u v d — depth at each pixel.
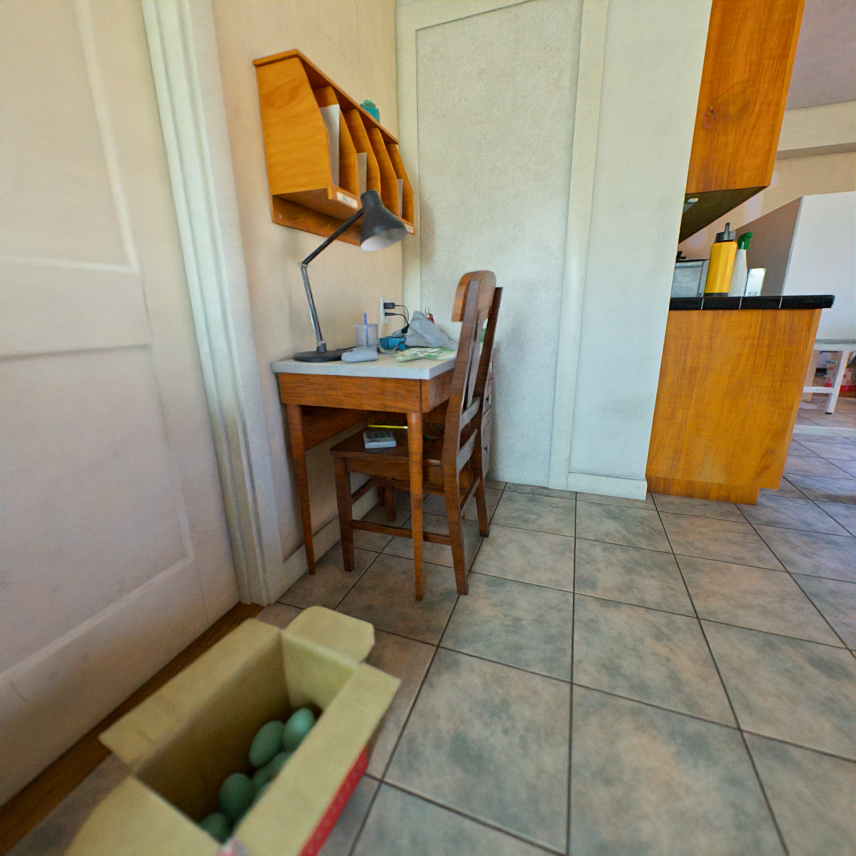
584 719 0.900
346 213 1.361
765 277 2.347
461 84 1.733
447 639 1.123
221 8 0.949
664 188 1.594
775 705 0.926
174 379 1.001
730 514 1.773
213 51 0.921
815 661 1.038
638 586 1.325
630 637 1.121
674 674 1.007
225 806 0.695
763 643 1.095
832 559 1.452
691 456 1.883
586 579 1.362
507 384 2.002
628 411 1.851
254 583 1.242
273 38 1.106
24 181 0.716
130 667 0.955
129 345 0.896
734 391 1.759
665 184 1.590
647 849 0.683
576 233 1.722
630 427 1.866
